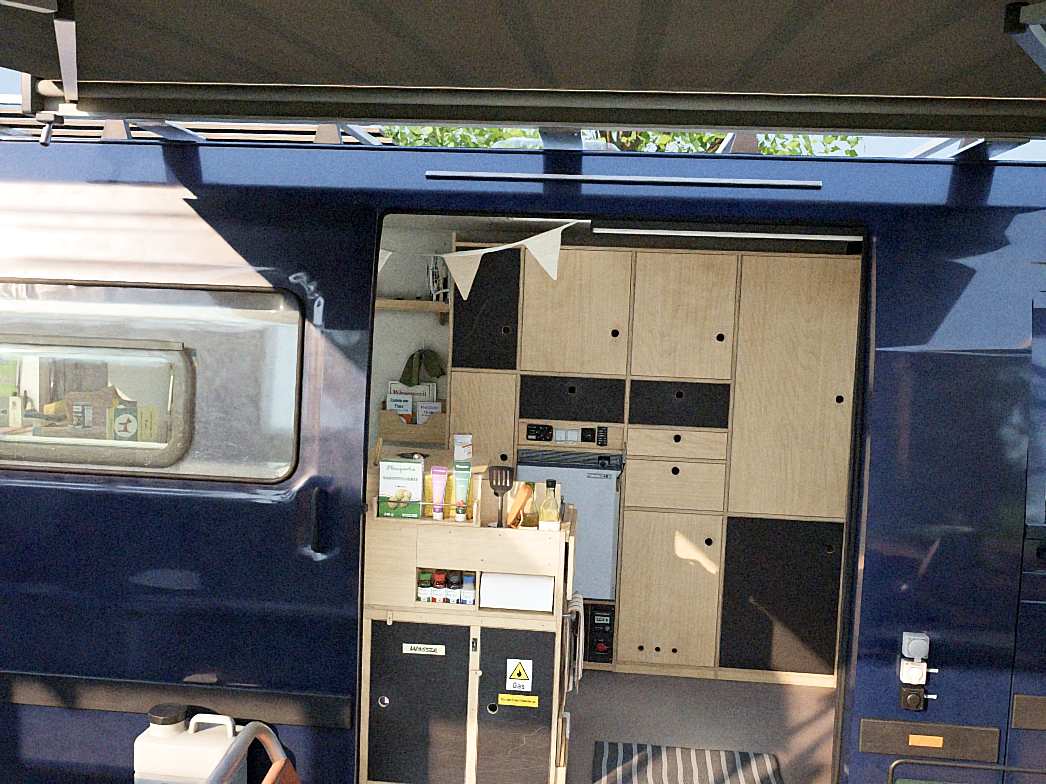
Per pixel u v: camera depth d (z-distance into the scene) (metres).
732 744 3.496
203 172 2.978
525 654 2.994
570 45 2.000
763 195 2.816
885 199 2.785
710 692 3.973
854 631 2.806
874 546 2.737
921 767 2.779
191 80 2.766
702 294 3.995
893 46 1.900
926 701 2.761
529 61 2.230
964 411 2.710
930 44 1.873
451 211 2.966
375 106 2.798
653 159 2.906
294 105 2.819
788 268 3.955
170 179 2.971
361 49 2.122
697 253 3.984
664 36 1.859
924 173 2.825
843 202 2.790
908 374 2.723
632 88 2.653
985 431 2.705
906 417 2.723
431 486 2.958
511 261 4.055
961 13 1.591
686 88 2.618
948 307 2.727
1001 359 2.701
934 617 2.739
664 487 4.074
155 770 2.668
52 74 2.730
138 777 2.677
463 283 3.060
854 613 2.815
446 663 3.019
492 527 2.979
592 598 4.108
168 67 2.508
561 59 2.184
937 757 2.758
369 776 3.073
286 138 3.782
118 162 3.018
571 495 4.081
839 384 3.974
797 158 2.866
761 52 1.998
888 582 2.742
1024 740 2.746
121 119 2.877
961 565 2.720
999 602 2.719
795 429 4.005
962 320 2.719
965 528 2.710
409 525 2.993
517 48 2.061
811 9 1.582
